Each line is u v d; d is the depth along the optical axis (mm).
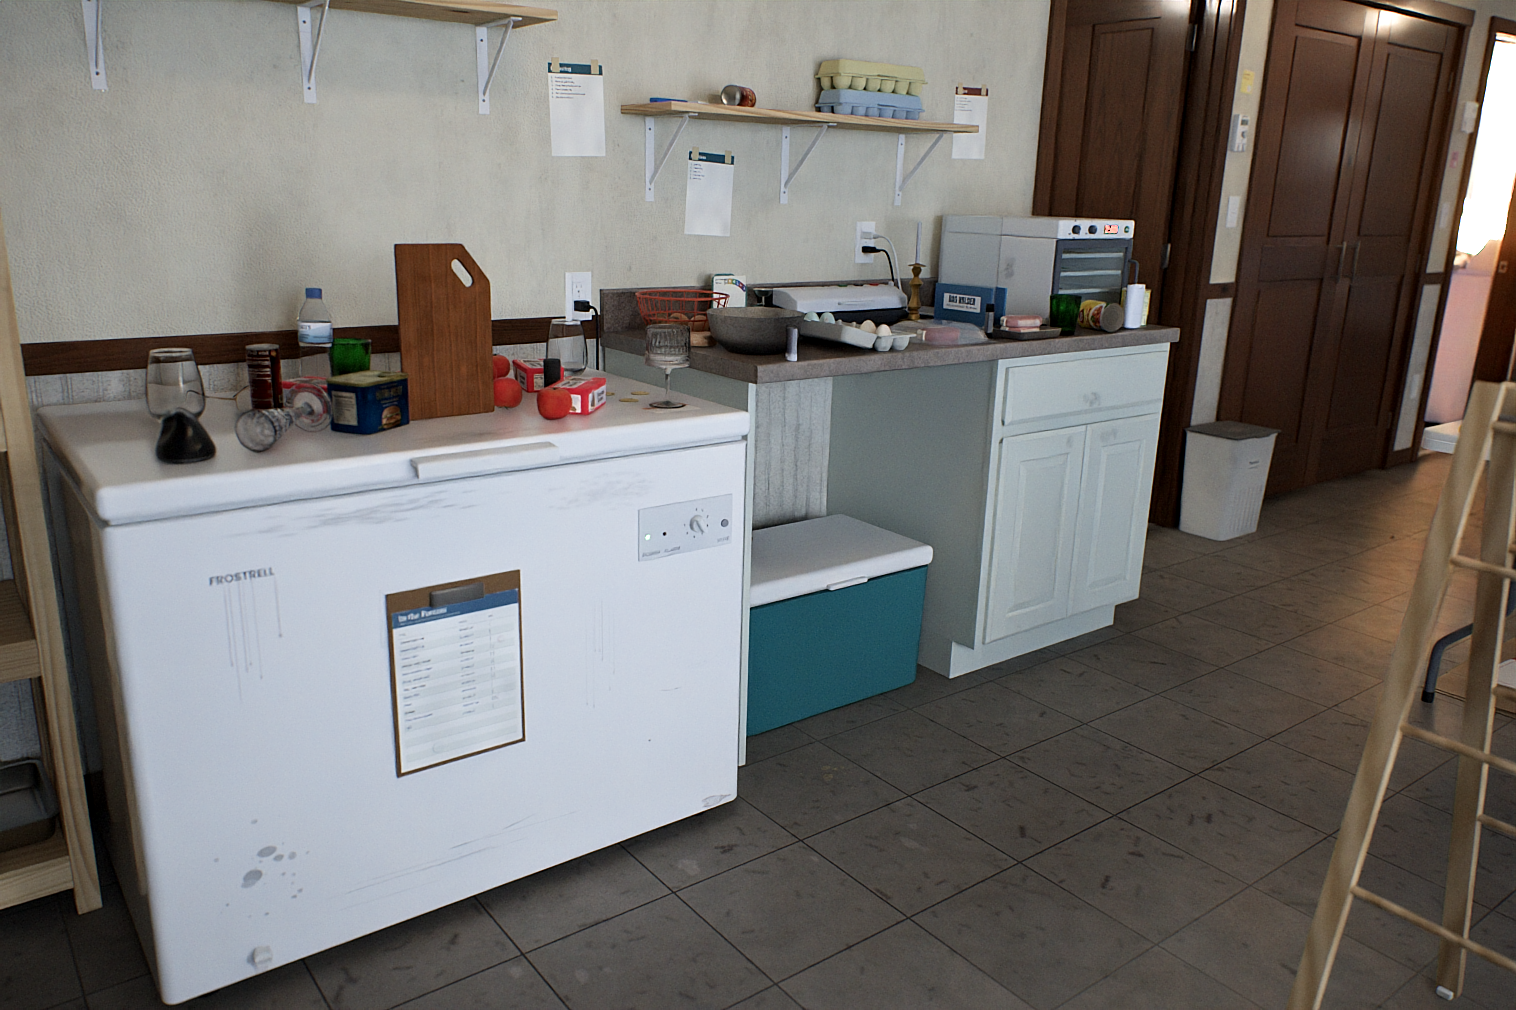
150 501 1538
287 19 2195
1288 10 4215
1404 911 1475
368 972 1863
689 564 2132
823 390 3251
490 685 1924
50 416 1928
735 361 2339
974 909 2069
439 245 1925
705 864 2185
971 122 3358
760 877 2148
